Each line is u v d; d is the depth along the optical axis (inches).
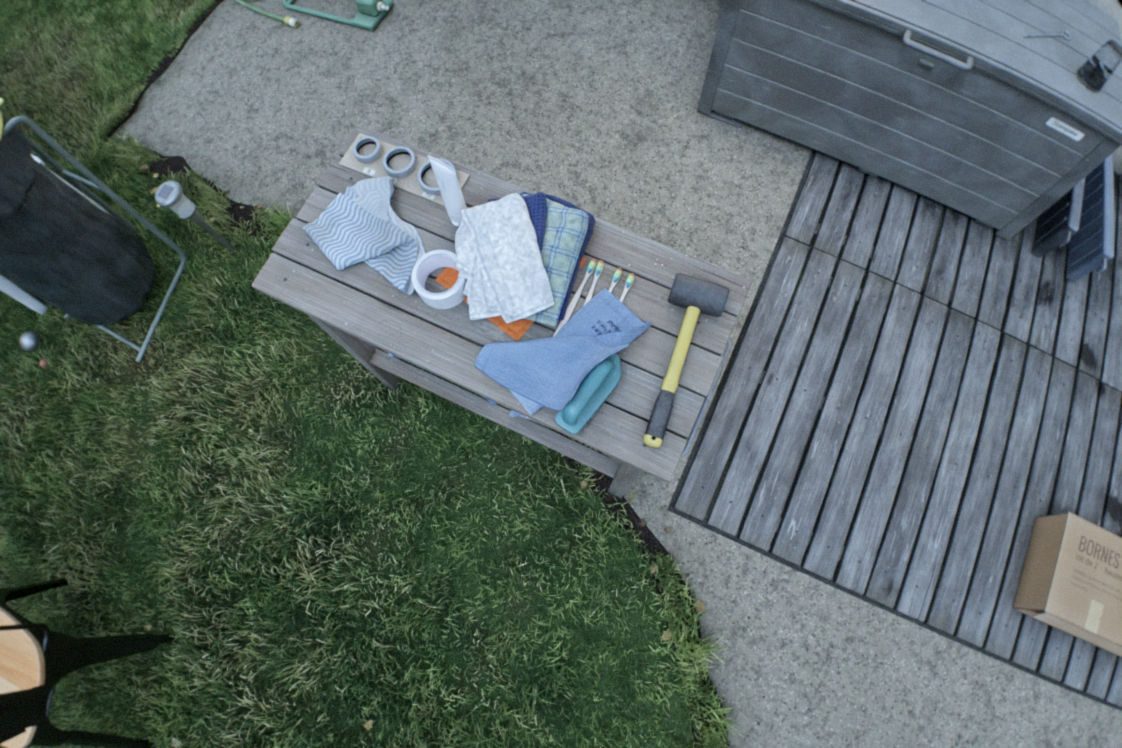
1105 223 66.21
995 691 59.00
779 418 68.51
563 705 60.81
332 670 62.57
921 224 75.21
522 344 40.79
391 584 64.66
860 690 59.94
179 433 70.84
